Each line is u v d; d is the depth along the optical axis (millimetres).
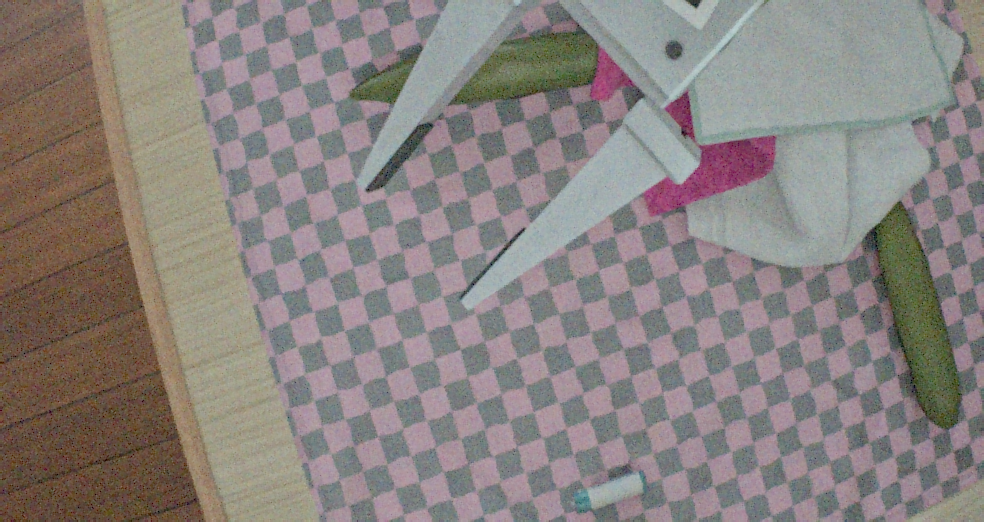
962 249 556
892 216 530
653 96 287
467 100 538
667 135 283
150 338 1292
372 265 555
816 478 547
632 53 270
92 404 1286
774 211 550
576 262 555
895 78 557
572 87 544
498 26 296
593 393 551
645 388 551
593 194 298
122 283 1297
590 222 300
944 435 548
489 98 538
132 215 548
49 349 1291
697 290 554
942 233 556
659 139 284
